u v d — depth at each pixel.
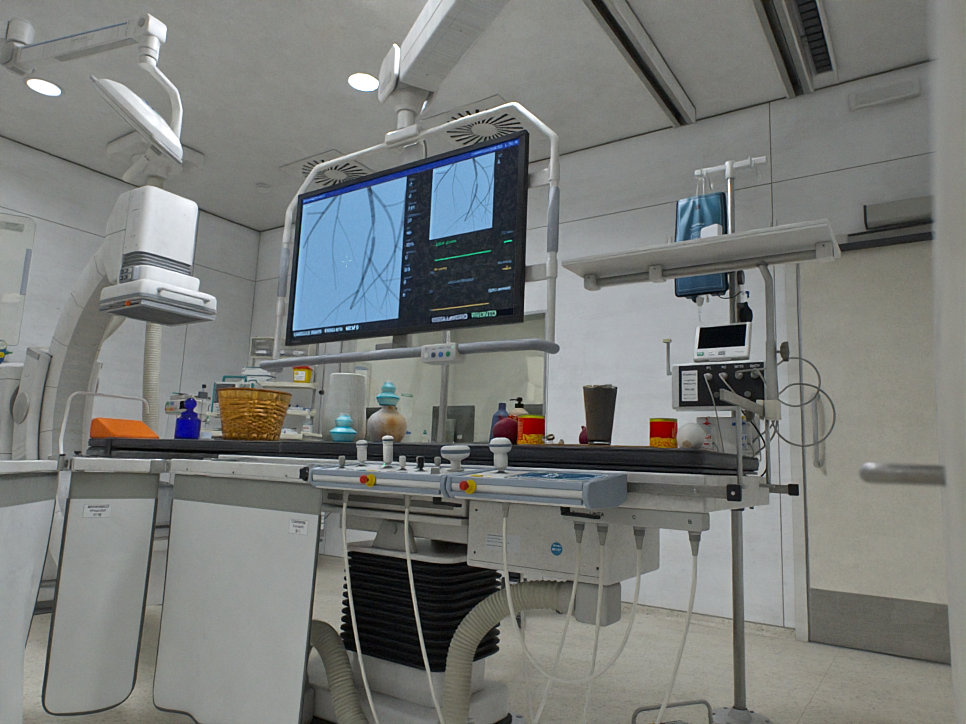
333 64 3.678
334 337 3.010
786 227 1.706
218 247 6.073
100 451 2.979
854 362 3.419
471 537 1.844
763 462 3.591
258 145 4.675
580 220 4.459
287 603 1.860
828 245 1.754
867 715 2.339
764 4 3.056
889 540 3.220
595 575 1.625
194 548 2.132
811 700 2.472
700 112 4.019
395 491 1.544
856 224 3.508
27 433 3.583
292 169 5.025
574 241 4.461
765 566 3.509
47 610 3.349
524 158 2.558
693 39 3.344
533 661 1.428
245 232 6.325
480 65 3.633
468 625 1.737
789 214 3.706
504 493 1.384
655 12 3.158
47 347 4.446
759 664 2.916
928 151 3.371
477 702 1.989
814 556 3.390
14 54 2.744
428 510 1.941
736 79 3.669
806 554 3.410
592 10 3.016
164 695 2.091
